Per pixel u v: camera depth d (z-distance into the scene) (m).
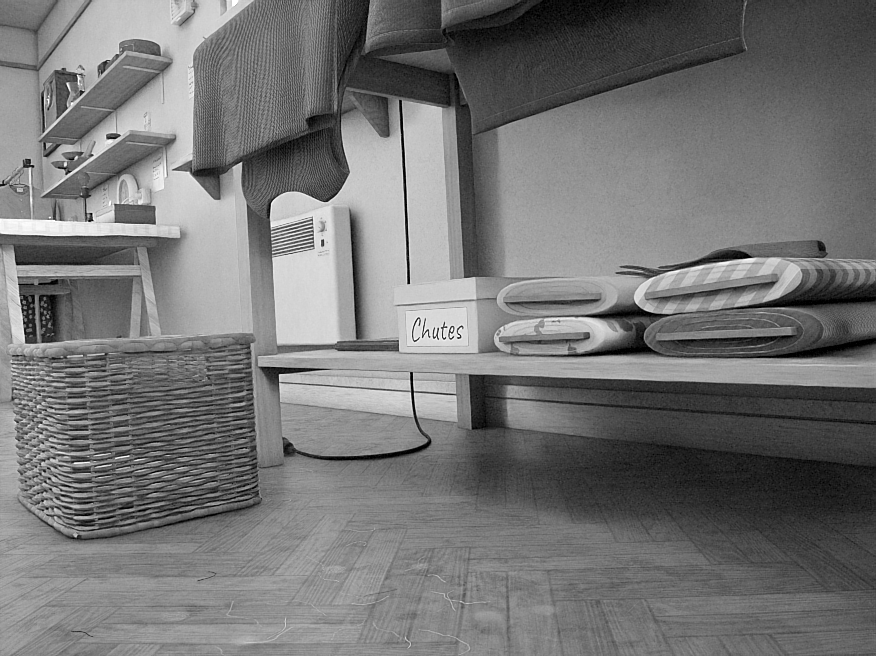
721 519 0.943
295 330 2.401
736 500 1.029
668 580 0.743
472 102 0.905
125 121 3.875
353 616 0.695
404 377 2.126
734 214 1.345
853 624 0.612
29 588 0.806
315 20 1.031
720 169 1.361
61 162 4.330
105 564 0.883
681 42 0.683
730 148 1.344
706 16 0.664
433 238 1.998
